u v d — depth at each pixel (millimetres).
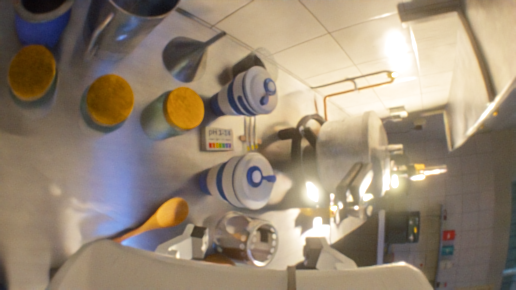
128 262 89
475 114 438
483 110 363
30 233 166
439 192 1925
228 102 409
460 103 607
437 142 2007
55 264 185
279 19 472
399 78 741
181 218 366
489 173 1578
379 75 732
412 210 2085
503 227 1359
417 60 600
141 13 306
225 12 441
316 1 408
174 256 113
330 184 570
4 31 133
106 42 241
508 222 1329
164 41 380
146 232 316
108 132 290
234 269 104
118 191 292
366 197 890
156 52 366
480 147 1678
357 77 760
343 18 457
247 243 375
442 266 1610
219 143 448
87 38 241
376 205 1508
